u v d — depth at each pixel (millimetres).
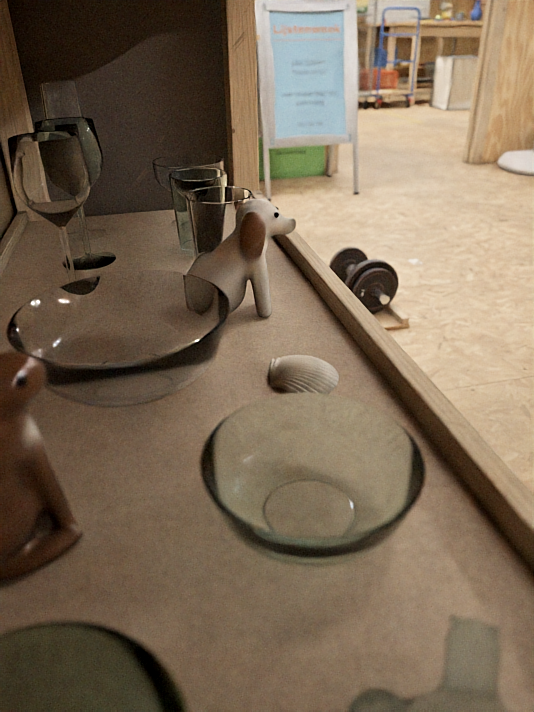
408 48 8488
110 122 879
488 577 290
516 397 1292
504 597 279
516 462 1097
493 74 3302
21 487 282
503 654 253
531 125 3534
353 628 266
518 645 257
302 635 264
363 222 2497
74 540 307
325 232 2379
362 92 6235
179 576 294
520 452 1123
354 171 2874
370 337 478
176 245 756
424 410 394
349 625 268
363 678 245
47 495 295
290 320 554
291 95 2691
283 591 285
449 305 1731
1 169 821
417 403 404
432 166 3524
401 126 5055
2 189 812
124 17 812
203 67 870
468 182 3139
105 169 913
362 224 2471
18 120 798
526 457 1110
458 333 1570
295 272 664
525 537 295
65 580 292
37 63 815
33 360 271
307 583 289
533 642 258
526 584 285
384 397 435
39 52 809
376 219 2535
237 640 262
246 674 248
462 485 349
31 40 799
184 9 824
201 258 545
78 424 411
